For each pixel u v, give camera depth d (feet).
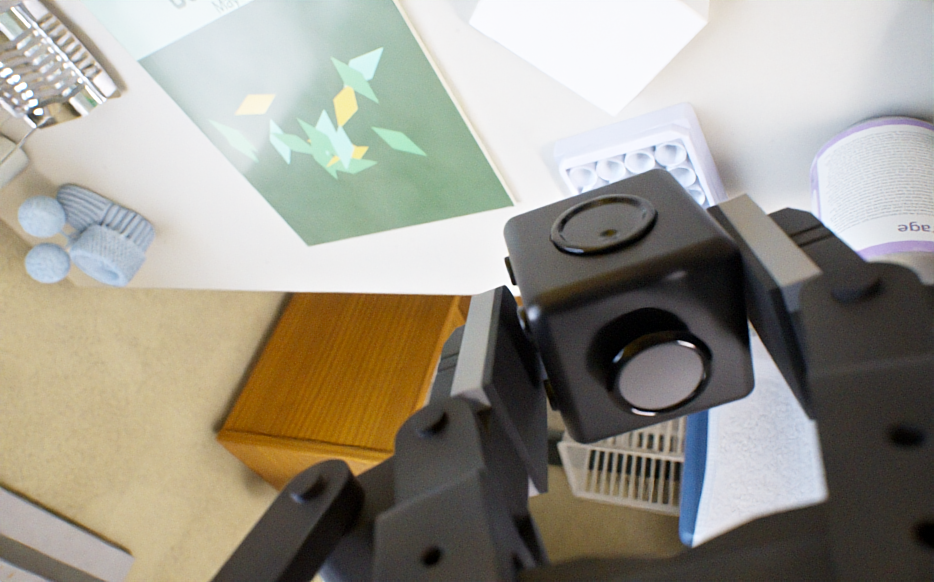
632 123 1.238
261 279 2.113
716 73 1.129
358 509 0.287
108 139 1.757
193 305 3.231
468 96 1.314
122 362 2.866
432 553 0.200
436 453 0.272
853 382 0.180
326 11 1.231
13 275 2.435
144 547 2.985
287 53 1.336
